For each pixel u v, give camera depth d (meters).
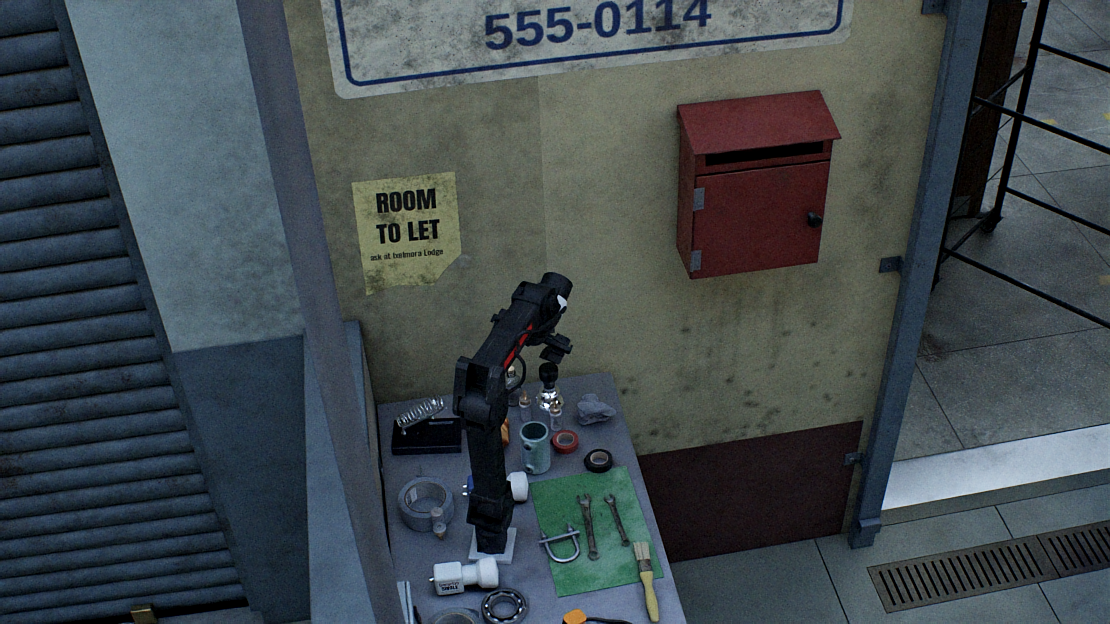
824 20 2.249
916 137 2.468
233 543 3.004
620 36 2.203
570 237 2.489
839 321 2.779
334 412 1.025
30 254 2.385
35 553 2.964
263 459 2.752
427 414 2.524
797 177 2.333
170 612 3.198
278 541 2.945
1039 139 4.829
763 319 2.734
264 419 2.671
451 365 2.665
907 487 3.436
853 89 2.364
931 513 3.360
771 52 2.278
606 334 2.682
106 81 2.082
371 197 2.342
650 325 2.687
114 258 2.441
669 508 3.117
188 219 2.301
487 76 2.212
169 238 2.322
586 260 2.536
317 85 2.164
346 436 1.044
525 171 2.365
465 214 2.407
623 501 2.434
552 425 2.608
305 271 0.922
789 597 3.167
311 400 2.351
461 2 2.106
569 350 2.405
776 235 2.420
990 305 4.040
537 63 2.212
